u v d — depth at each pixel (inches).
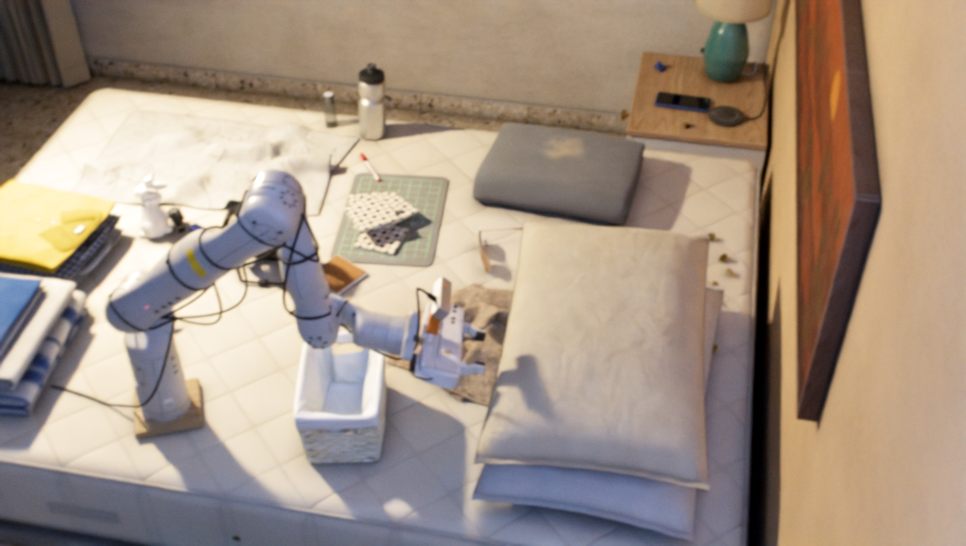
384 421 87.49
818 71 76.99
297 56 163.43
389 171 114.19
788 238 91.93
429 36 156.85
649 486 78.25
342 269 101.75
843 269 56.09
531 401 77.29
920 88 47.94
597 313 82.81
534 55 155.46
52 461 85.58
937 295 40.18
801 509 65.24
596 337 80.86
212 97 167.66
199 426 87.55
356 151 116.94
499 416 77.21
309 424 81.41
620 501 78.50
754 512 89.58
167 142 116.52
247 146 114.43
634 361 79.14
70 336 94.96
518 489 79.82
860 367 52.97
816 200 68.73
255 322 97.03
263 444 86.51
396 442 86.66
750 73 131.62
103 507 86.70
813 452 63.66
